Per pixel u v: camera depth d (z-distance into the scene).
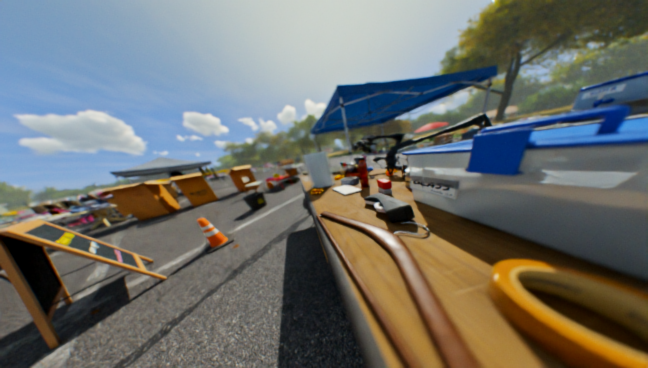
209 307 0.773
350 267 0.221
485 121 0.563
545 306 0.141
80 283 1.211
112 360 0.609
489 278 0.162
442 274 0.192
